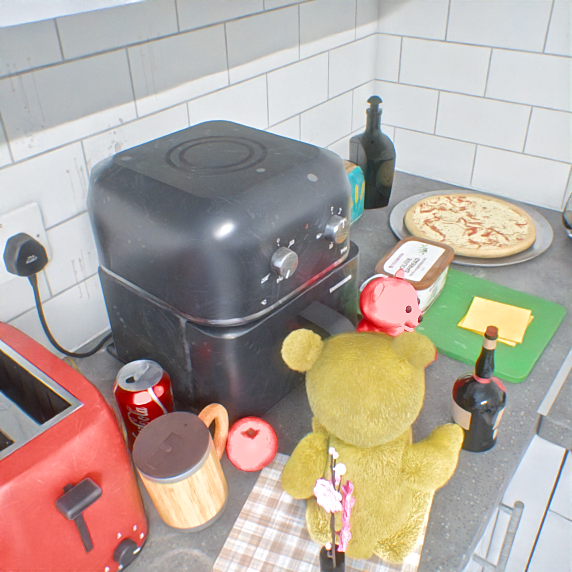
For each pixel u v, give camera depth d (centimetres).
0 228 74.0
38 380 58.2
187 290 65.6
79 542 54.7
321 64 120.4
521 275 106.2
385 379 48.7
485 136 129.6
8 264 75.9
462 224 118.9
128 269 72.2
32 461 49.8
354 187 116.2
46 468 50.0
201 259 62.5
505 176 131.0
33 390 60.7
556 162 123.2
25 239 76.0
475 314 94.3
